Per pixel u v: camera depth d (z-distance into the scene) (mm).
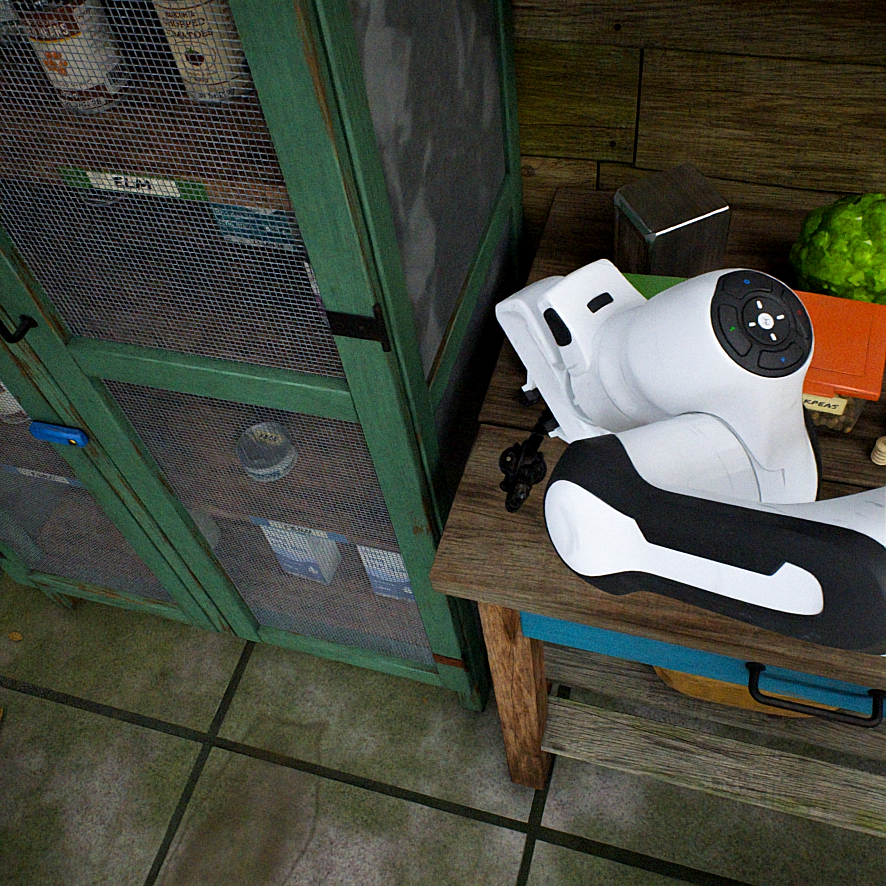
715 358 550
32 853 1708
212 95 897
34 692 1893
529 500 1007
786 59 1087
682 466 564
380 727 1767
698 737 1451
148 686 1869
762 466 574
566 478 573
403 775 1710
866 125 1125
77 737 1826
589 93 1199
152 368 1036
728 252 1183
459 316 1114
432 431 1081
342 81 685
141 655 1910
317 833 1668
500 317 791
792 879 1538
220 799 1723
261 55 649
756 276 566
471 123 1054
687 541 495
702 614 910
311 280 1090
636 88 1175
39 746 1824
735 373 549
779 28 1058
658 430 587
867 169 1168
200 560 1468
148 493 1315
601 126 1230
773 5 1040
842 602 422
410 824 1659
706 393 578
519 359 1122
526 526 989
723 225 1063
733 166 1219
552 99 1221
